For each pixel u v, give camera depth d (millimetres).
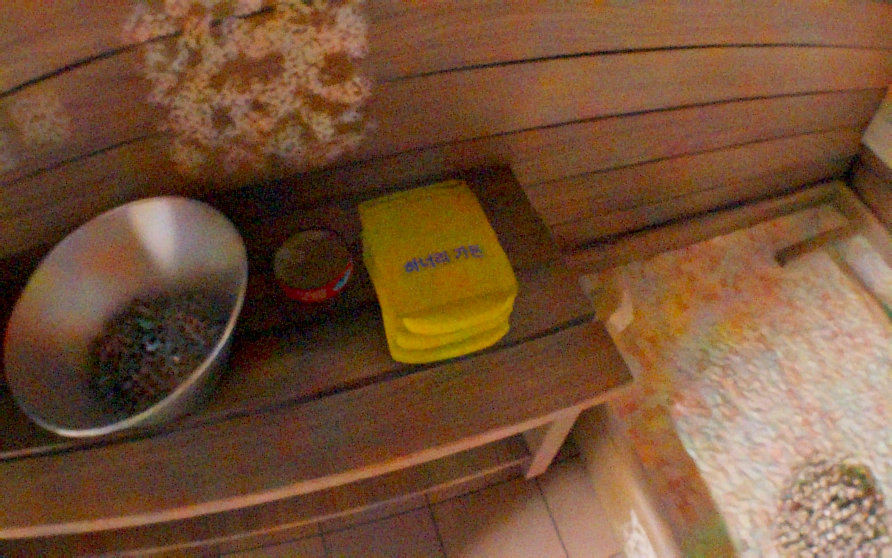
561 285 608
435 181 733
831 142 1032
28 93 426
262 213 684
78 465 438
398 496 717
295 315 577
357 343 554
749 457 745
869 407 783
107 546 623
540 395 513
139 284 572
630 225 1005
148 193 590
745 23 678
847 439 748
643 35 650
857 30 754
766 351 884
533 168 791
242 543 756
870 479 686
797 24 706
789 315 937
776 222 1127
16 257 571
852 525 608
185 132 549
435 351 522
